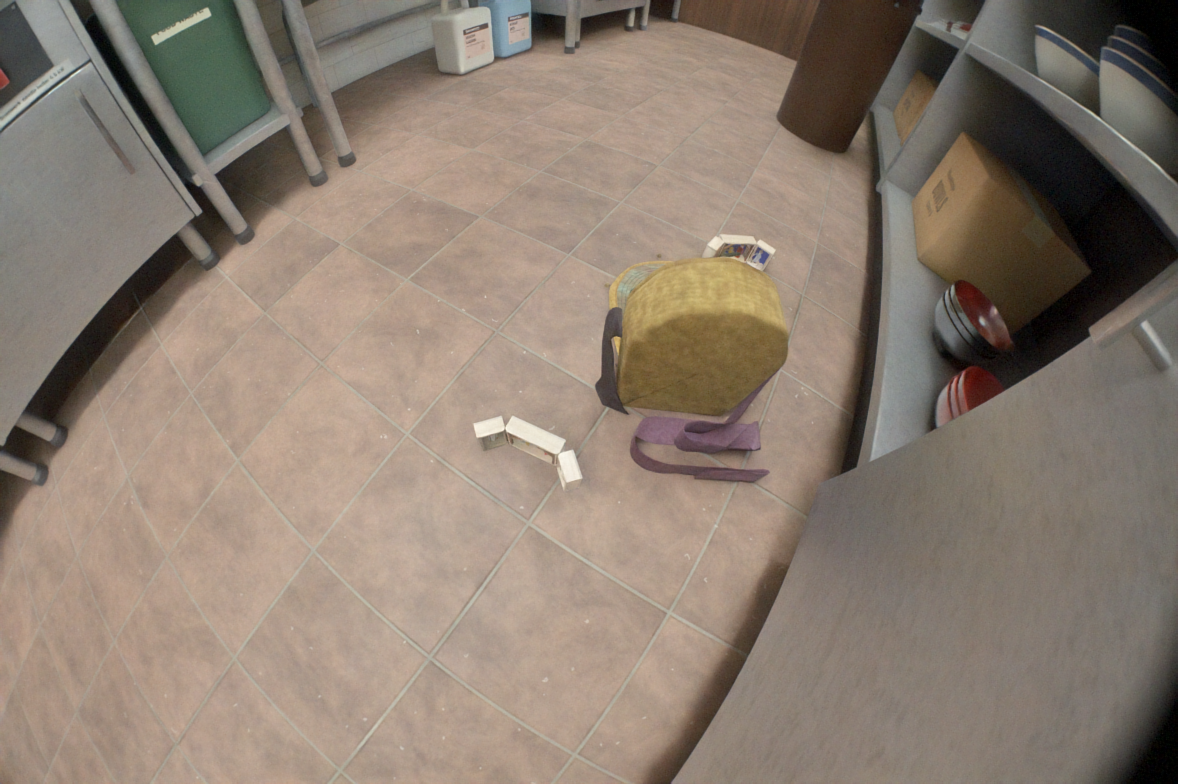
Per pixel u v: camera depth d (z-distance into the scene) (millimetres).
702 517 446
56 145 249
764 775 162
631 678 362
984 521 132
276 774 280
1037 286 341
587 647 379
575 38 1203
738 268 331
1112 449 66
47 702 232
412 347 554
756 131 927
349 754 307
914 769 84
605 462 478
